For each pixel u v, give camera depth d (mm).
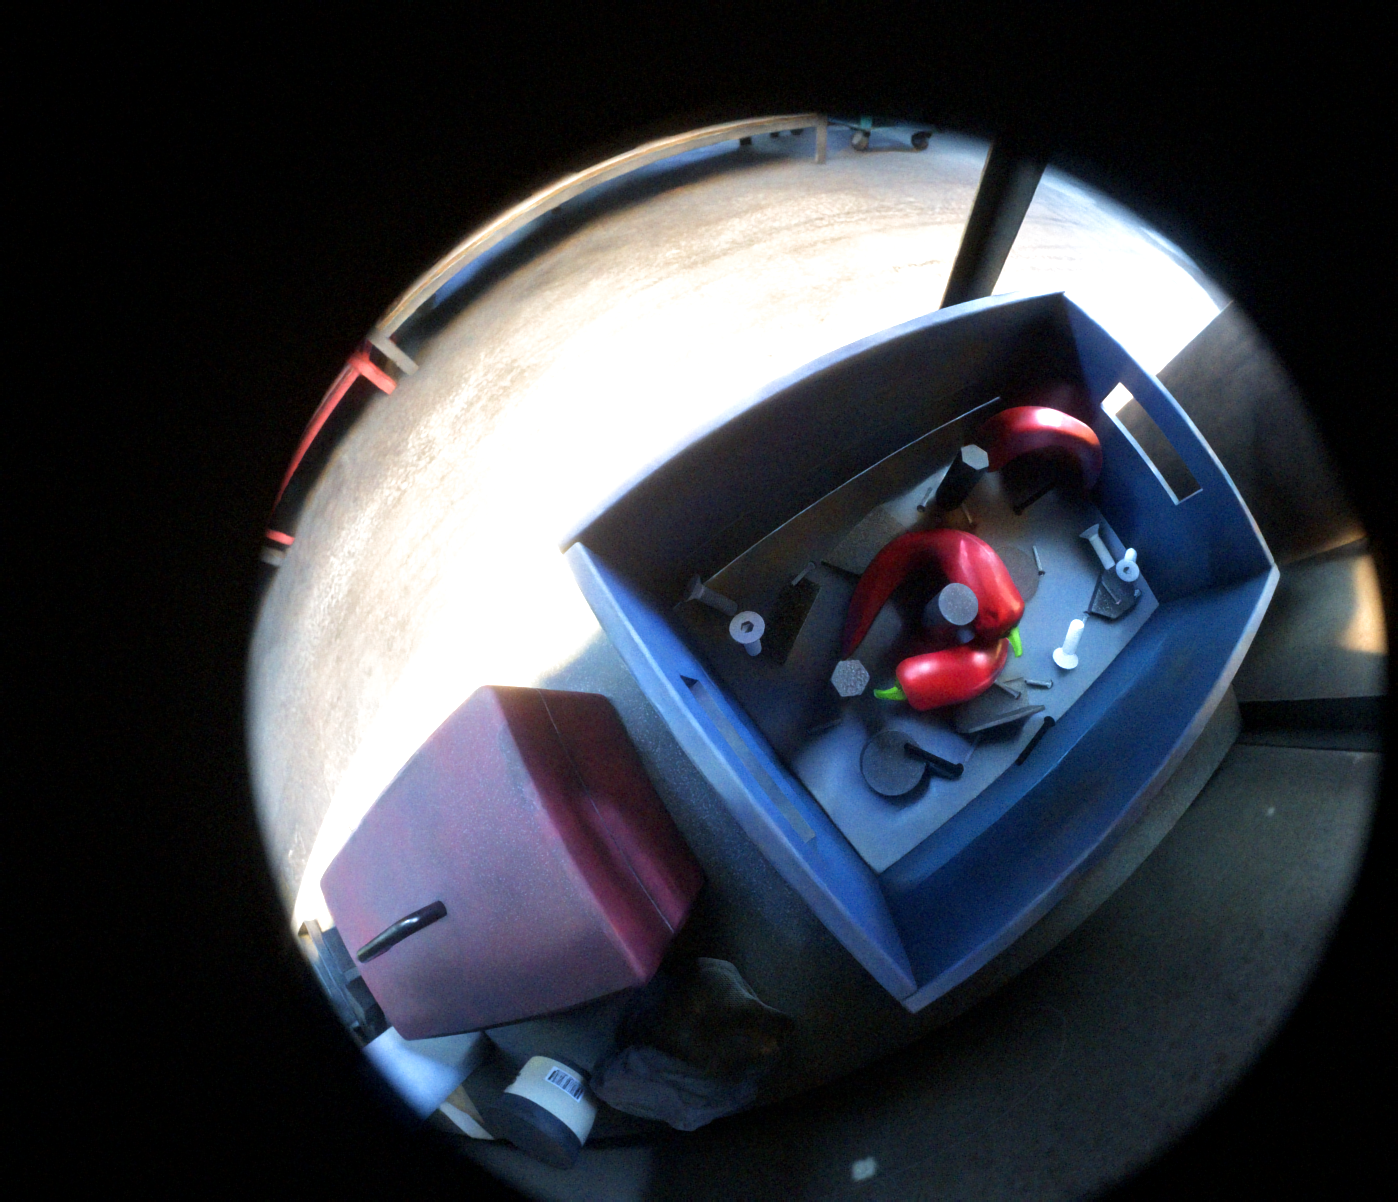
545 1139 189
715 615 316
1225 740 328
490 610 327
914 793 312
